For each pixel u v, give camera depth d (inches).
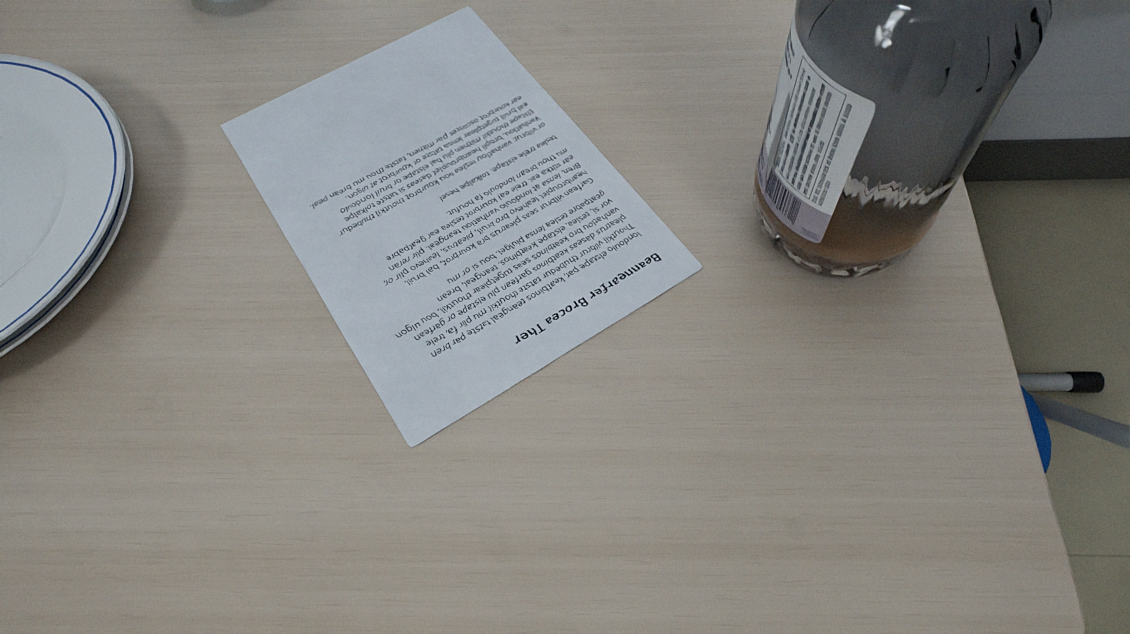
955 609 10.96
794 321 13.20
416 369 13.07
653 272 13.75
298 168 15.23
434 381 12.96
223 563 11.72
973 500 11.66
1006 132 46.67
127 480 12.41
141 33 17.28
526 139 15.31
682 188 14.61
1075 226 48.32
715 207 14.37
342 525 11.91
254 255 14.34
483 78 16.14
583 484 12.05
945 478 11.83
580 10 16.99
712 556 11.45
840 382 12.64
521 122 15.52
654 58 16.21
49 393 13.20
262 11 17.45
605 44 16.47
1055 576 11.11
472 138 15.39
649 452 12.24
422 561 11.61
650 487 11.98
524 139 15.31
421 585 11.44
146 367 13.35
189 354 13.43
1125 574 38.71
